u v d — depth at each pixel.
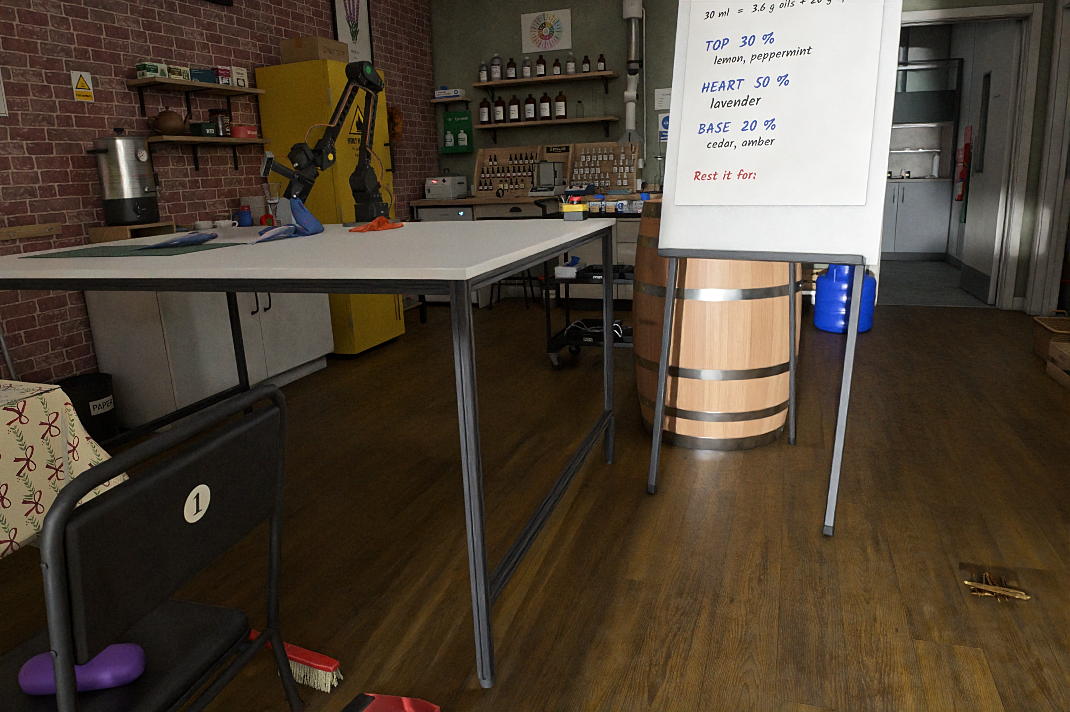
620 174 5.480
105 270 1.526
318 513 2.324
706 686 1.466
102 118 3.136
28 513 1.196
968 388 3.300
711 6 2.173
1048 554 1.873
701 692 1.449
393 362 4.226
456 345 1.301
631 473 2.540
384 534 2.170
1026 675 1.428
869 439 2.746
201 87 3.470
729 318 2.525
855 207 1.958
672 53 5.361
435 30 5.961
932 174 7.739
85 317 3.119
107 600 0.682
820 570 1.870
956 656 1.504
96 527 0.649
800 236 2.048
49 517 0.603
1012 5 4.514
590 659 1.568
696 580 1.856
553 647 1.615
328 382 3.858
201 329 3.172
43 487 1.225
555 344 3.842
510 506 2.325
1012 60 4.737
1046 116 4.603
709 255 2.143
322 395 3.625
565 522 2.202
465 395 1.330
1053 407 2.991
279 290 1.398
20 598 1.863
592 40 5.541
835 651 1.549
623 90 5.558
